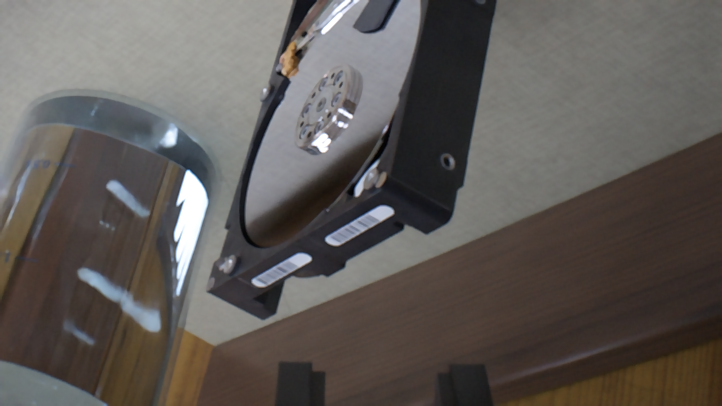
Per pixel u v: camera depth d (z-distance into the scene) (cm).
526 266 59.6
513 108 56.0
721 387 48.8
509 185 60.3
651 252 53.0
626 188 56.6
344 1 45.8
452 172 36.9
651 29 50.0
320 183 40.0
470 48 39.4
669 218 53.1
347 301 71.1
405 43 39.7
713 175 52.3
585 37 51.4
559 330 55.2
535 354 55.6
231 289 42.5
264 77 59.0
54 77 63.4
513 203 61.3
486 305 60.5
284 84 47.2
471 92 38.6
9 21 60.9
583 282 55.6
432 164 36.6
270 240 41.1
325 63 44.8
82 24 59.6
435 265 65.9
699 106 52.7
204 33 57.7
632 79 52.5
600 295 54.2
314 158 41.4
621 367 53.0
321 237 38.5
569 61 52.7
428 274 66.0
